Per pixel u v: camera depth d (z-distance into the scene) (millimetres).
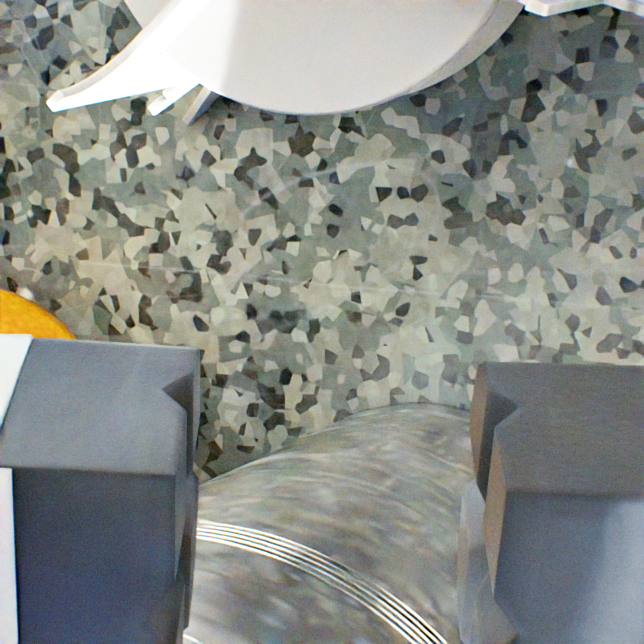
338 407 307
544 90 281
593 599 85
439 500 241
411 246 295
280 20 242
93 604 86
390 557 211
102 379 90
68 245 319
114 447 84
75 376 91
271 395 311
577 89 279
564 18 277
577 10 276
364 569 204
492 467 88
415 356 299
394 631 193
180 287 313
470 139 287
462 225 291
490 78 284
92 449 84
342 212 298
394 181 294
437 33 235
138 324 317
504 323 292
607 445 87
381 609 196
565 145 282
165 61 256
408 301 298
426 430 275
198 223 309
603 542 84
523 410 90
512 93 283
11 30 314
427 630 199
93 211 316
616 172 280
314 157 298
